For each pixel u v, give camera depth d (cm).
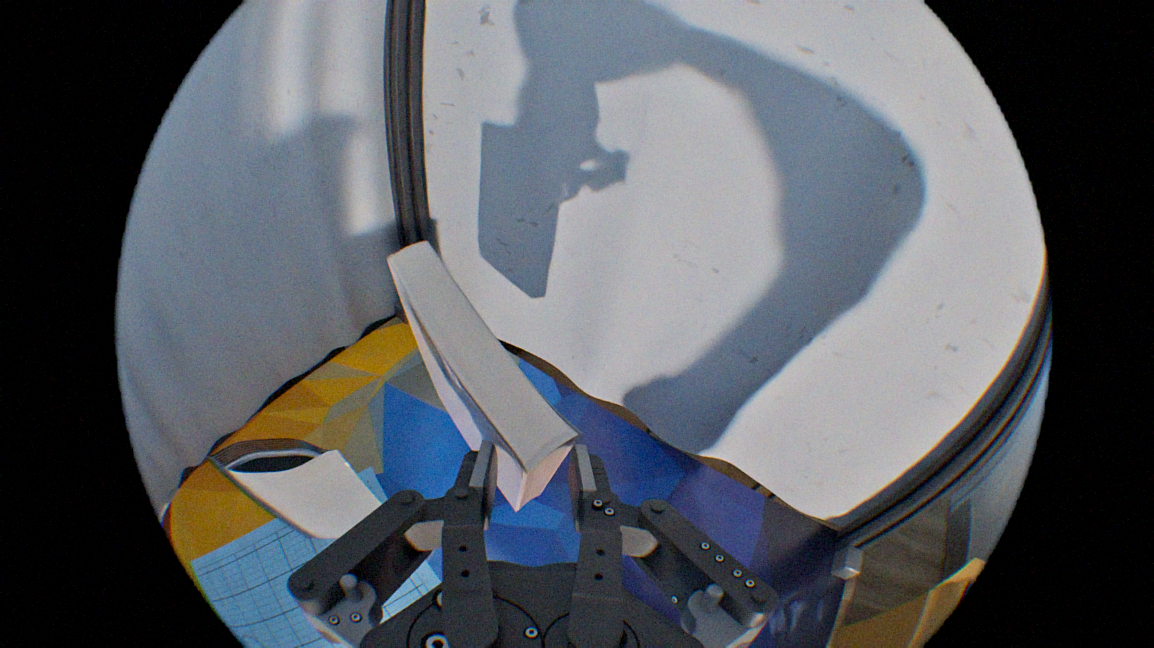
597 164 37.8
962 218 18.6
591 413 55.4
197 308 28.6
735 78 24.7
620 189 37.2
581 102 34.3
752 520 43.6
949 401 24.7
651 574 10.3
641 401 53.7
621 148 34.8
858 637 65.4
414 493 10.6
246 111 24.7
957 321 22.1
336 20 28.1
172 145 15.1
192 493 26.8
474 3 32.3
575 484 13.3
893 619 55.1
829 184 24.7
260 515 31.2
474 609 6.0
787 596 34.4
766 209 29.7
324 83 33.2
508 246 50.9
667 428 51.4
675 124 29.7
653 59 27.6
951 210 19.1
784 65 21.9
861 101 19.4
